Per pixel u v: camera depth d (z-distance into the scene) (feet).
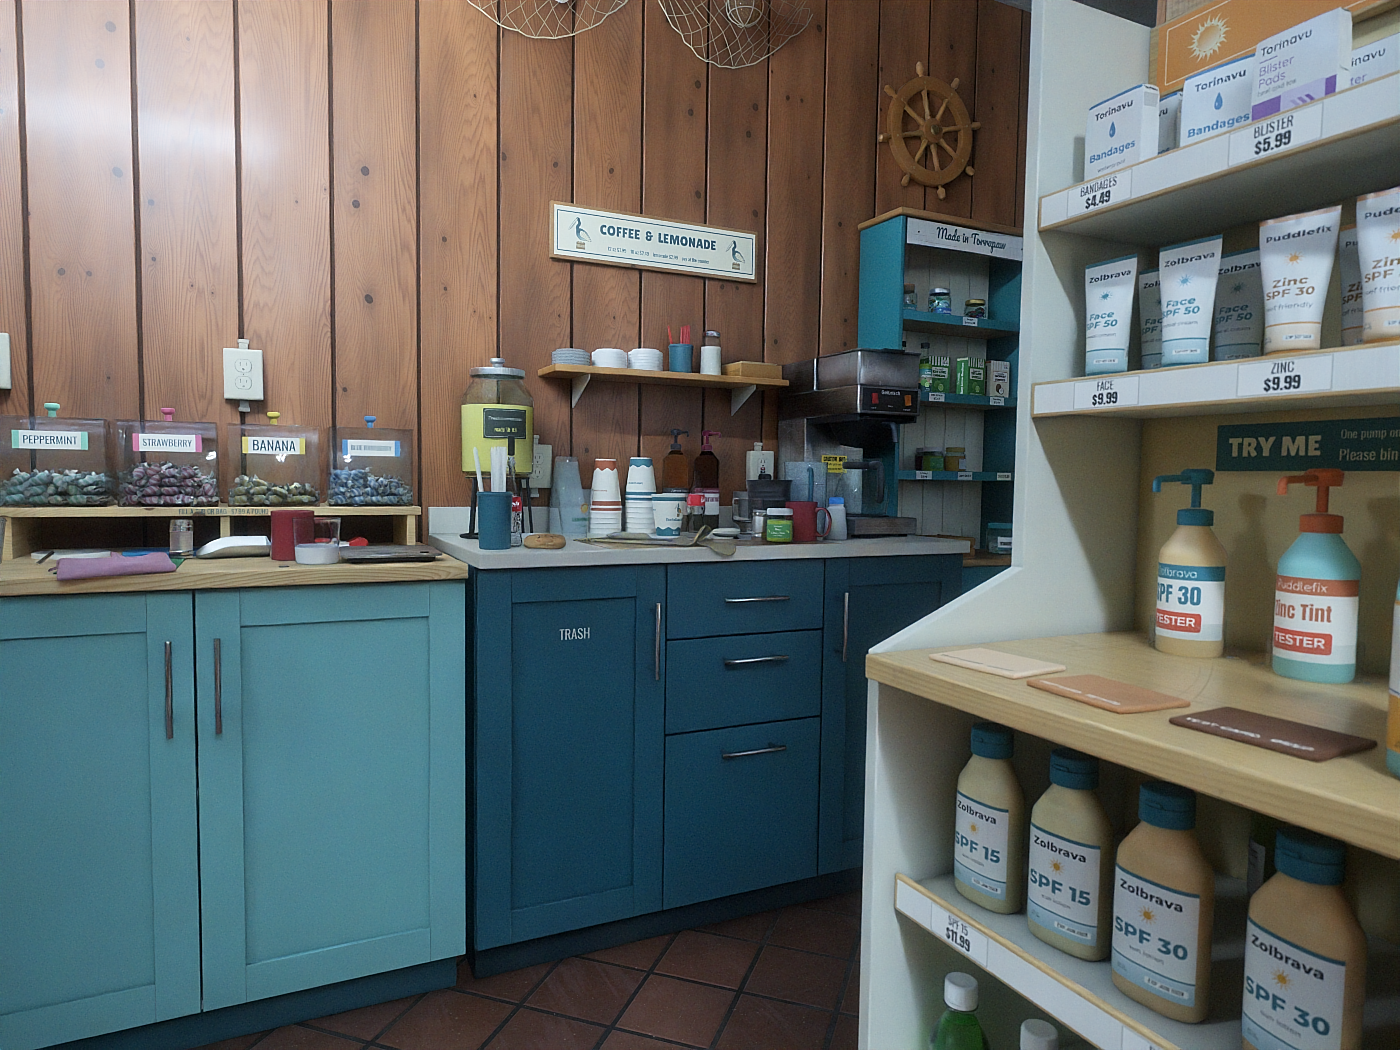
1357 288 2.540
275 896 5.356
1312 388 2.302
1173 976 2.263
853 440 7.879
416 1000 5.874
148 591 4.949
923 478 8.799
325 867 5.472
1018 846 2.805
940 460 9.007
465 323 7.463
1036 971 2.453
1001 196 9.970
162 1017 5.106
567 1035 5.520
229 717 5.163
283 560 5.650
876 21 9.090
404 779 5.650
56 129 6.160
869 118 9.125
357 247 7.056
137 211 6.415
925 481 9.614
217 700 5.002
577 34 7.733
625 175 8.005
